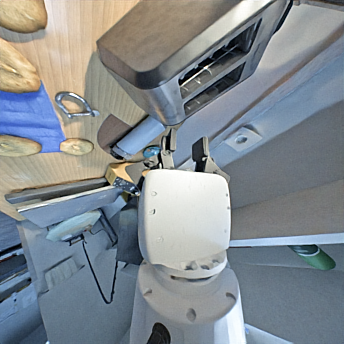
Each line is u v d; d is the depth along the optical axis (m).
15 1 0.119
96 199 0.574
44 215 0.434
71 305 1.228
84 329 1.166
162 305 0.064
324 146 0.294
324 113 0.280
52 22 0.146
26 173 0.336
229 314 0.061
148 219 0.081
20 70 0.159
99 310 1.296
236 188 0.459
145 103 0.204
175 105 0.195
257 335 0.592
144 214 0.083
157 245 0.077
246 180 0.428
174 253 0.078
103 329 1.221
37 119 0.226
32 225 1.514
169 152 0.116
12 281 2.762
